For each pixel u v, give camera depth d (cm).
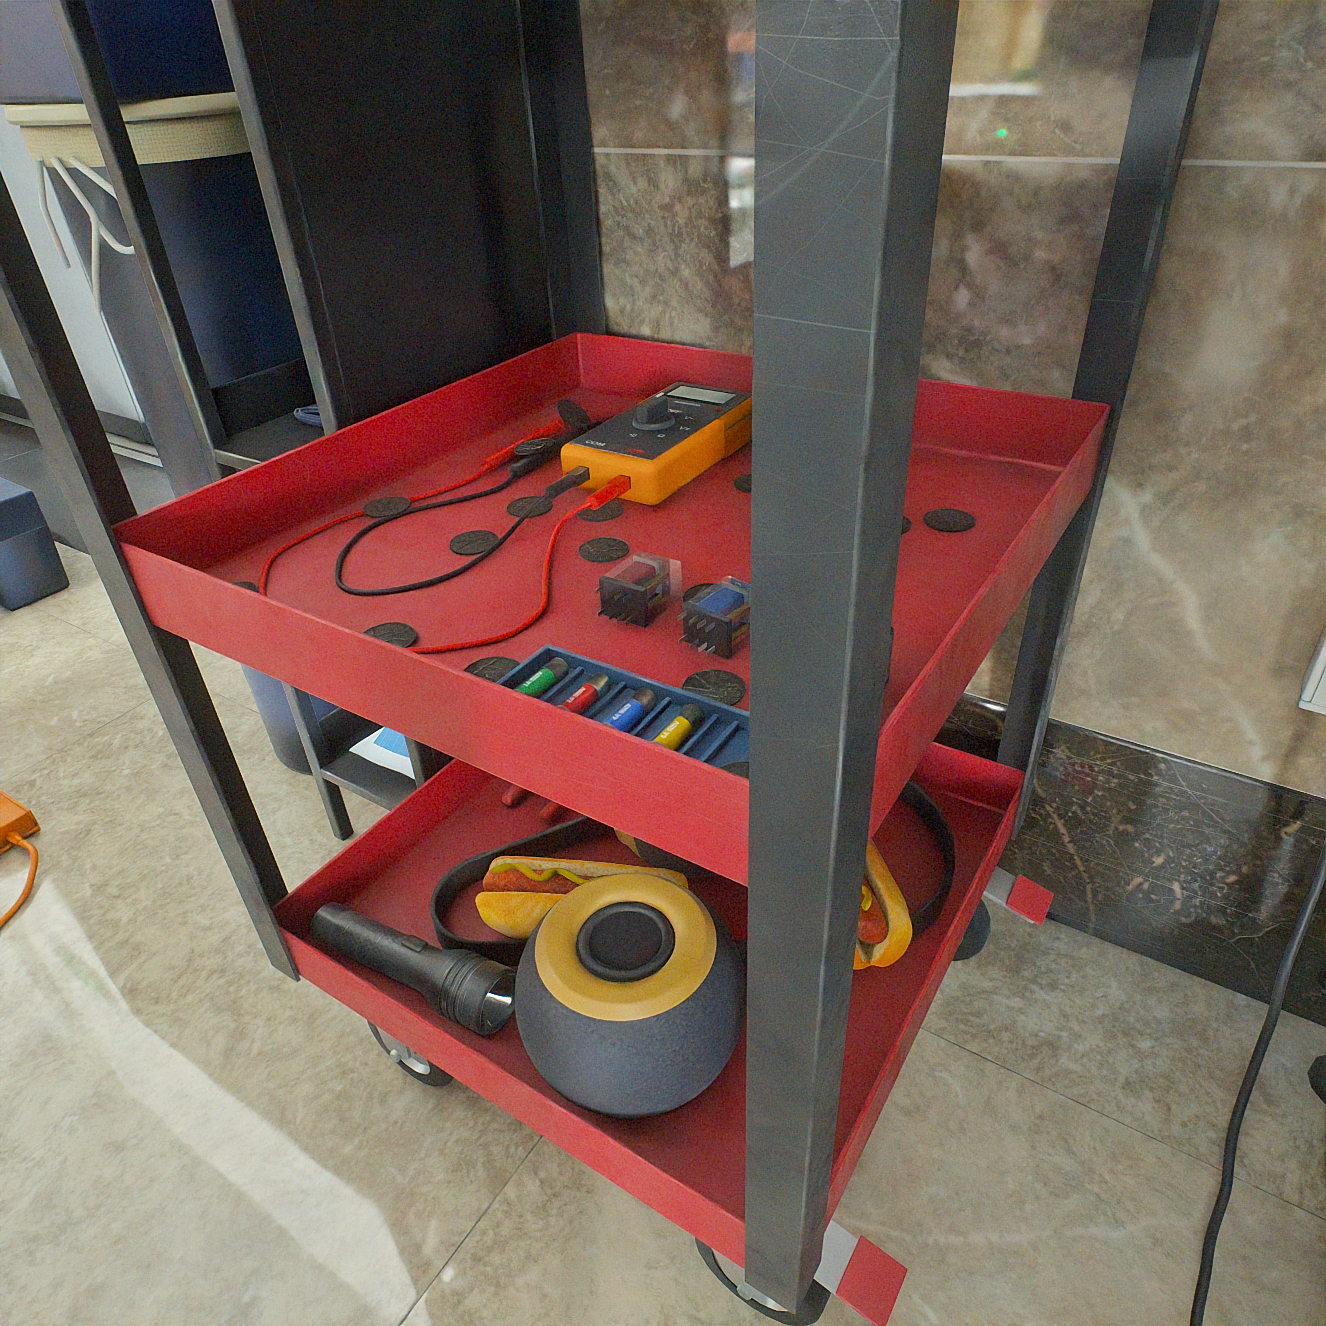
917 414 63.3
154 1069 76.3
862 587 23.8
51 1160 70.4
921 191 19.7
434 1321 60.4
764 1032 35.9
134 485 179.0
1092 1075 72.2
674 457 58.1
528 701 34.2
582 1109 56.7
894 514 24.3
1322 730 63.7
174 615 47.3
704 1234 49.7
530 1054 53.4
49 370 44.2
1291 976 73.9
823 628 24.6
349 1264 63.4
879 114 17.7
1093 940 82.6
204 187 72.6
